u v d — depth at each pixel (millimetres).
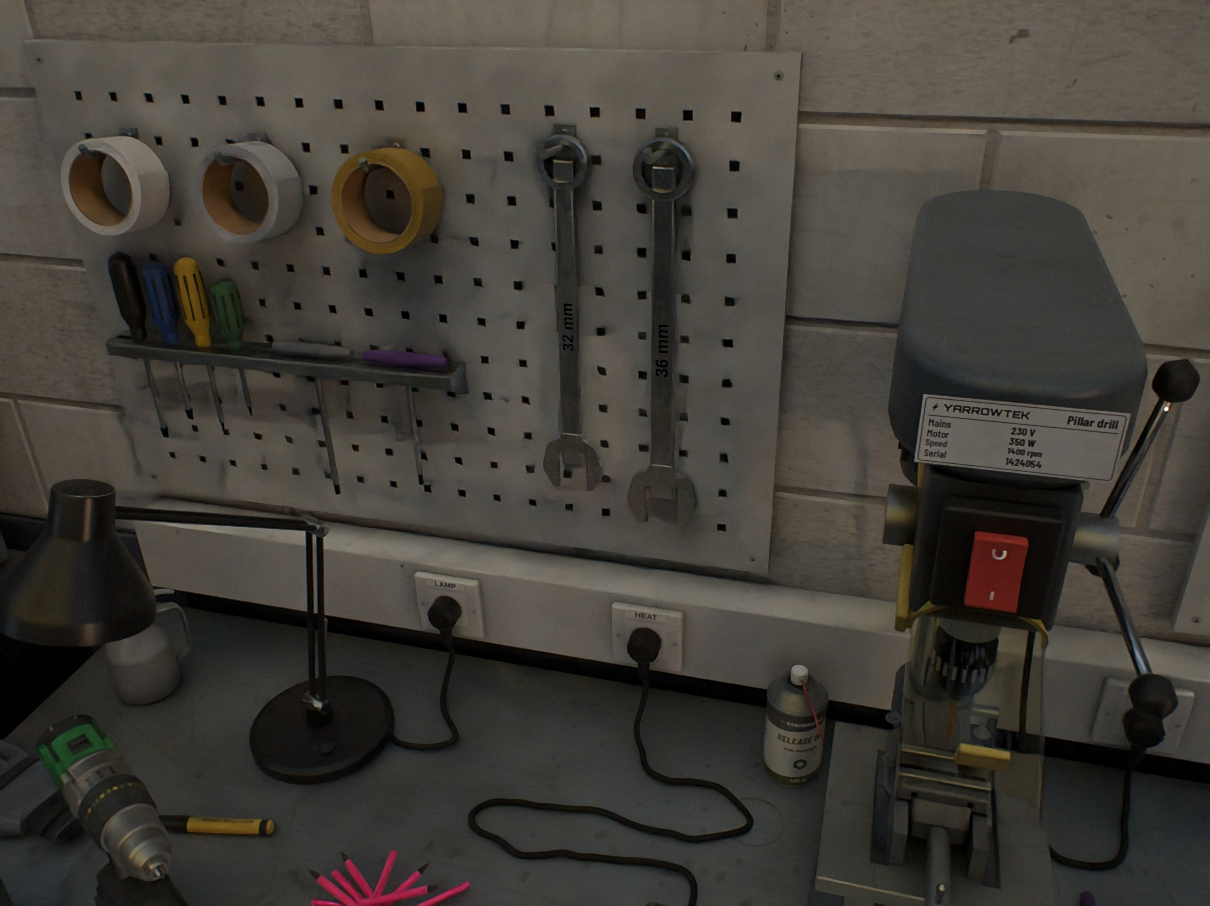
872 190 981
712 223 1017
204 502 1421
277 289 1195
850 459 1123
